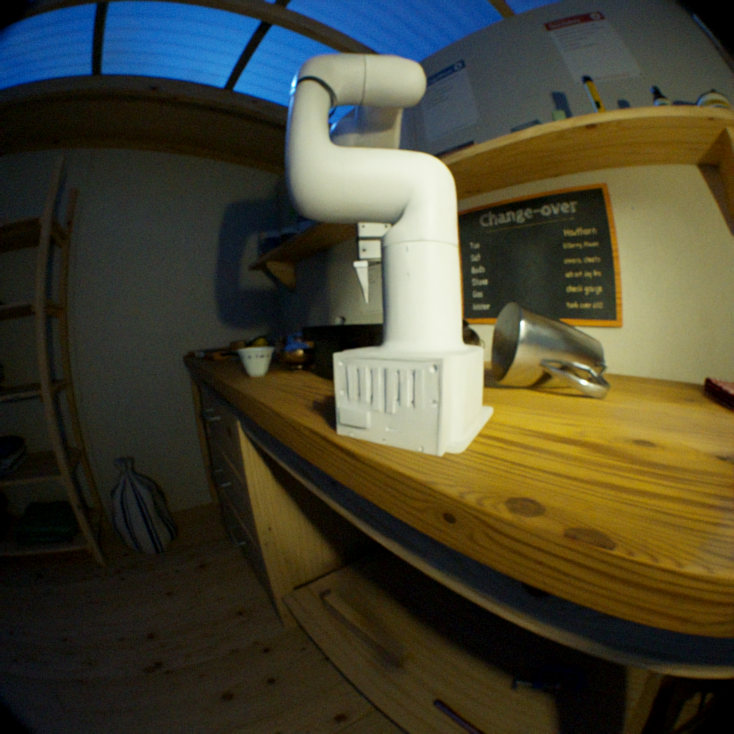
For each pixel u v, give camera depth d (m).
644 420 0.232
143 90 0.680
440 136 0.758
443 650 0.549
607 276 0.484
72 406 1.051
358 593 0.796
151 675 0.448
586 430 0.237
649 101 0.255
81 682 0.262
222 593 0.922
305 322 1.554
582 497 0.138
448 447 0.228
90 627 0.516
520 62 0.471
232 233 1.560
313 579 0.902
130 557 0.994
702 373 0.330
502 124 0.593
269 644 0.711
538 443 0.225
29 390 0.721
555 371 0.356
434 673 0.478
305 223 1.194
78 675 0.282
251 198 1.596
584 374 0.381
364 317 1.170
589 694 0.258
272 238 1.494
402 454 0.231
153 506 1.091
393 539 0.271
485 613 0.651
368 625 0.612
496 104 0.583
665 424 0.208
